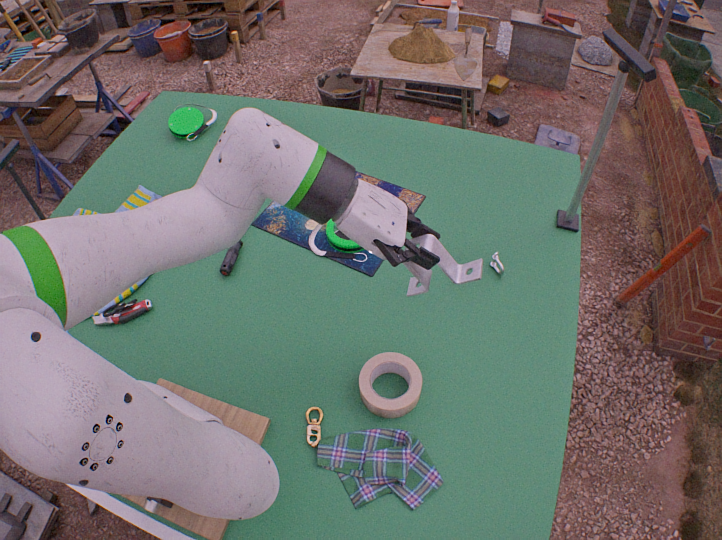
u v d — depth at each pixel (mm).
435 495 809
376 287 1087
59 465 245
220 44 3391
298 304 1065
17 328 277
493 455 848
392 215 715
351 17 3842
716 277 1420
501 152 1363
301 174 631
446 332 1012
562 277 1087
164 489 380
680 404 1704
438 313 1041
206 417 661
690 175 1978
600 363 1848
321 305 1062
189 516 772
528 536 750
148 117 1556
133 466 313
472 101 2633
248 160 611
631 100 3050
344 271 1116
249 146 604
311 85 3142
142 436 319
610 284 2084
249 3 3457
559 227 1177
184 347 1005
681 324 1655
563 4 4171
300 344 1005
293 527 780
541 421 883
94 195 1321
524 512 778
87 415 257
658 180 2427
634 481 1539
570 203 1146
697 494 1463
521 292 1066
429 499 805
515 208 1224
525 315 1029
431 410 909
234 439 538
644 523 1432
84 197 1320
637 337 1909
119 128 2865
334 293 1080
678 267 1779
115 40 2230
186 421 426
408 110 2918
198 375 965
